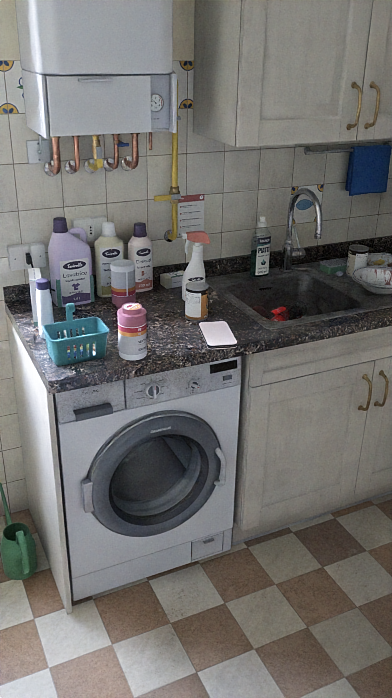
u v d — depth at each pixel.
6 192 2.085
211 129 2.141
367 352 2.260
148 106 1.909
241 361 2.071
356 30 2.019
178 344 1.945
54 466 1.894
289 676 1.967
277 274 2.513
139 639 2.074
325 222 2.679
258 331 2.041
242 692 1.916
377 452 2.518
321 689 1.930
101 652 2.028
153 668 1.981
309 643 2.074
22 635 2.078
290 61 1.967
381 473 2.571
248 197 2.475
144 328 1.821
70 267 2.131
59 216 2.191
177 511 2.169
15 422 2.435
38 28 1.723
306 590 2.270
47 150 2.076
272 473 2.304
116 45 1.800
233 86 1.966
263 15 1.872
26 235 2.168
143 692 1.909
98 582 2.193
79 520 2.045
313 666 1.999
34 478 2.306
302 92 2.026
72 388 1.764
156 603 2.205
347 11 1.988
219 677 1.959
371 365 2.294
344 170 2.615
